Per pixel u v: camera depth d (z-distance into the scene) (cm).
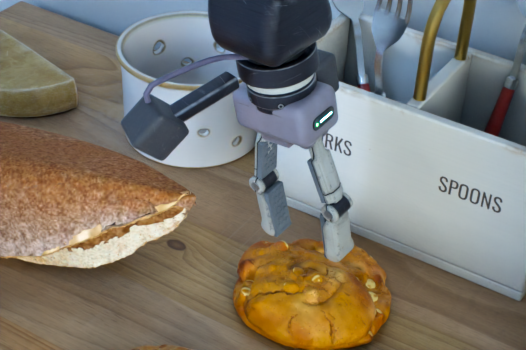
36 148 70.2
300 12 56.6
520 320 71.1
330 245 65.9
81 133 86.5
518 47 74.1
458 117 78.9
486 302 72.3
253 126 62.6
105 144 85.4
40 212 65.9
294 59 58.9
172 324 69.3
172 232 76.9
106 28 102.6
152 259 74.4
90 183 65.8
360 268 72.4
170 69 89.5
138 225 68.1
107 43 98.5
